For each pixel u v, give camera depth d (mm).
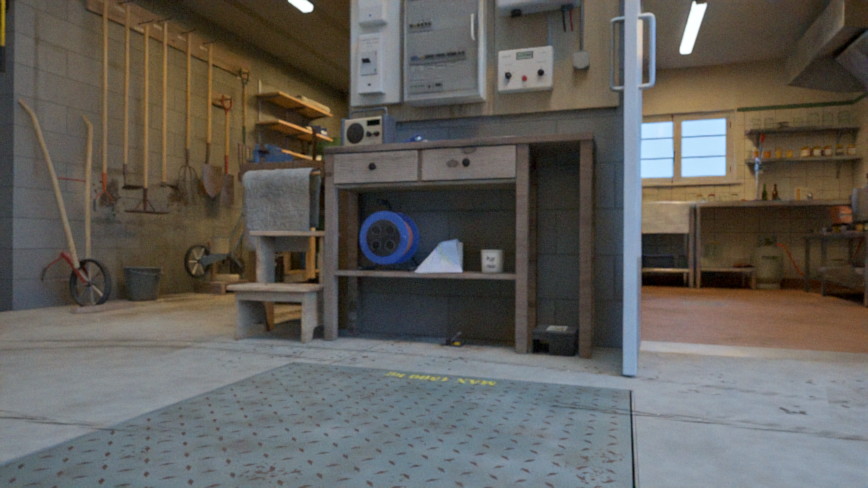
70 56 3989
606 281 2442
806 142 6099
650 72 1903
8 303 3632
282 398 1600
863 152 5694
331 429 1334
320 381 1802
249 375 1879
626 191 1872
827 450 1214
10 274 3628
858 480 1058
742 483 1042
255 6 5002
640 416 1449
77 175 4044
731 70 6337
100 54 4217
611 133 2438
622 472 1090
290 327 2972
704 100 6425
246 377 1850
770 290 5697
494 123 2605
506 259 2584
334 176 2541
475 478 1058
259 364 2052
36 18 3758
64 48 3947
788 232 6150
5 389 1682
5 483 1024
